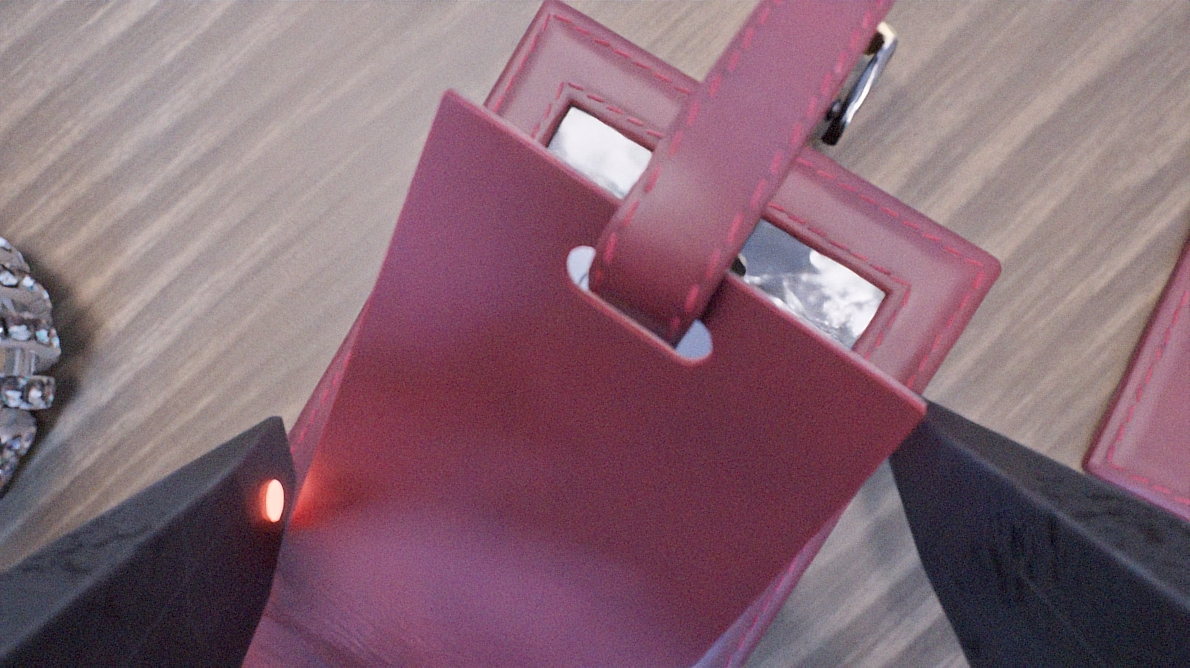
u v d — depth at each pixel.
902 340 0.108
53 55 0.135
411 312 0.084
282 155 0.131
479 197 0.076
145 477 0.127
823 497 0.073
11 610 0.067
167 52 0.134
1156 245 0.125
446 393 0.086
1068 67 0.128
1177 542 0.070
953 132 0.128
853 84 0.129
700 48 0.131
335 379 0.117
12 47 0.135
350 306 0.129
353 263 0.129
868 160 0.128
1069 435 0.123
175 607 0.082
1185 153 0.126
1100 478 0.120
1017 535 0.082
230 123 0.132
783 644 0.122
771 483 0.074
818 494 0.073
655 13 0.131
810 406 0.070
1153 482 0.117
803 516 0.074
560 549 0.089
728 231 0.066
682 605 0.085
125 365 0.129
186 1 0.135
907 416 0.066
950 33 0.129
